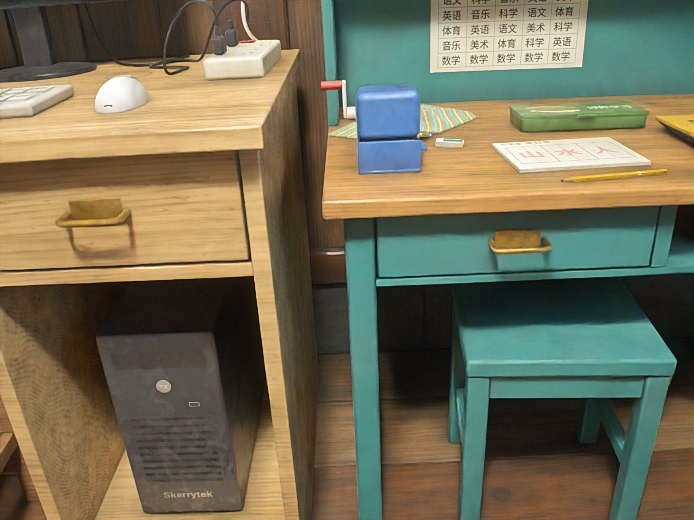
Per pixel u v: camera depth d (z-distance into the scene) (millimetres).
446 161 885
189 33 1222
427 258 824
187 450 958
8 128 675
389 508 1105
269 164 747
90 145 630
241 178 728
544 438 1245
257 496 1056
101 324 1095
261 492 1064
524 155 879
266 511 1025
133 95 732
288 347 865
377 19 1171
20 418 823
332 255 1409
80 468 983
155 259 720
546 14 1167
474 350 912
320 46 1234
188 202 690
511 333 948
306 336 1165
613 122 999
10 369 797
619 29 1179
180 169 673
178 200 689
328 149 970
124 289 1213
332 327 1519
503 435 1260
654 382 887
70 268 732
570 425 1275
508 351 906
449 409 1225
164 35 1223
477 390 913
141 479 985
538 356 891
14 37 1220
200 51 1237
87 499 1001
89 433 1023
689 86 1226
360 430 954
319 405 1374
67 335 963
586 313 989
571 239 813
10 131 661
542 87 1227
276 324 760
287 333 860
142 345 873
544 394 917
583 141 931
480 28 1178
